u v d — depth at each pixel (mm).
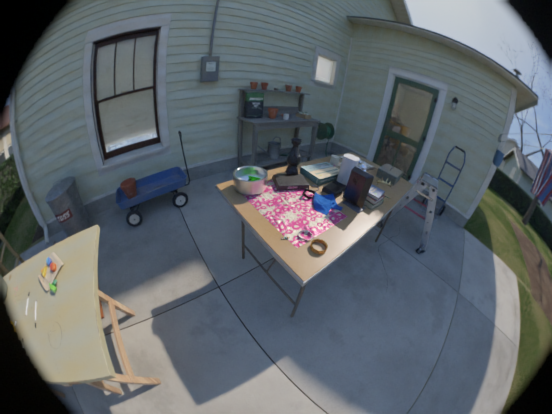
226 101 2131
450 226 2309
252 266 1473
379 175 1424
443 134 2208
